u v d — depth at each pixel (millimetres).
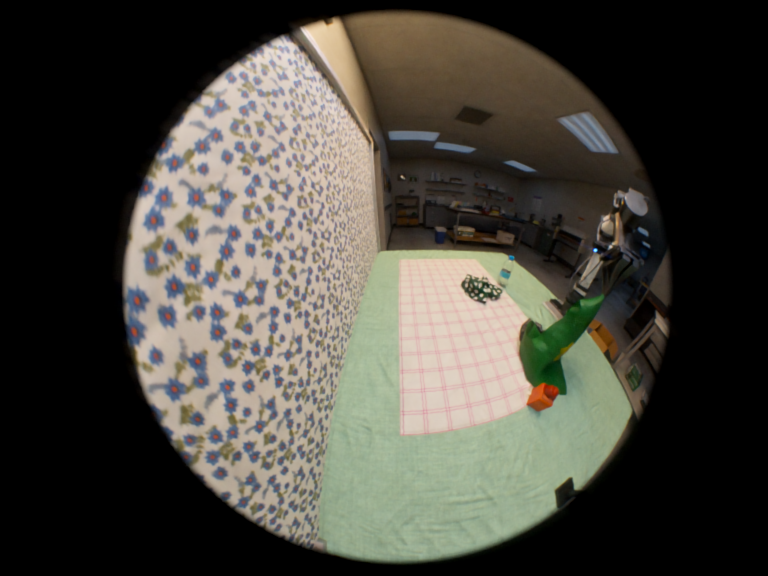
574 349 251
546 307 445
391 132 1949
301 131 119
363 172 532
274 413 94
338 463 135
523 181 3539
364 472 126
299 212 180
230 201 62
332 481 97
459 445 164
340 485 93
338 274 351
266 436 65
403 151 3210
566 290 1601
